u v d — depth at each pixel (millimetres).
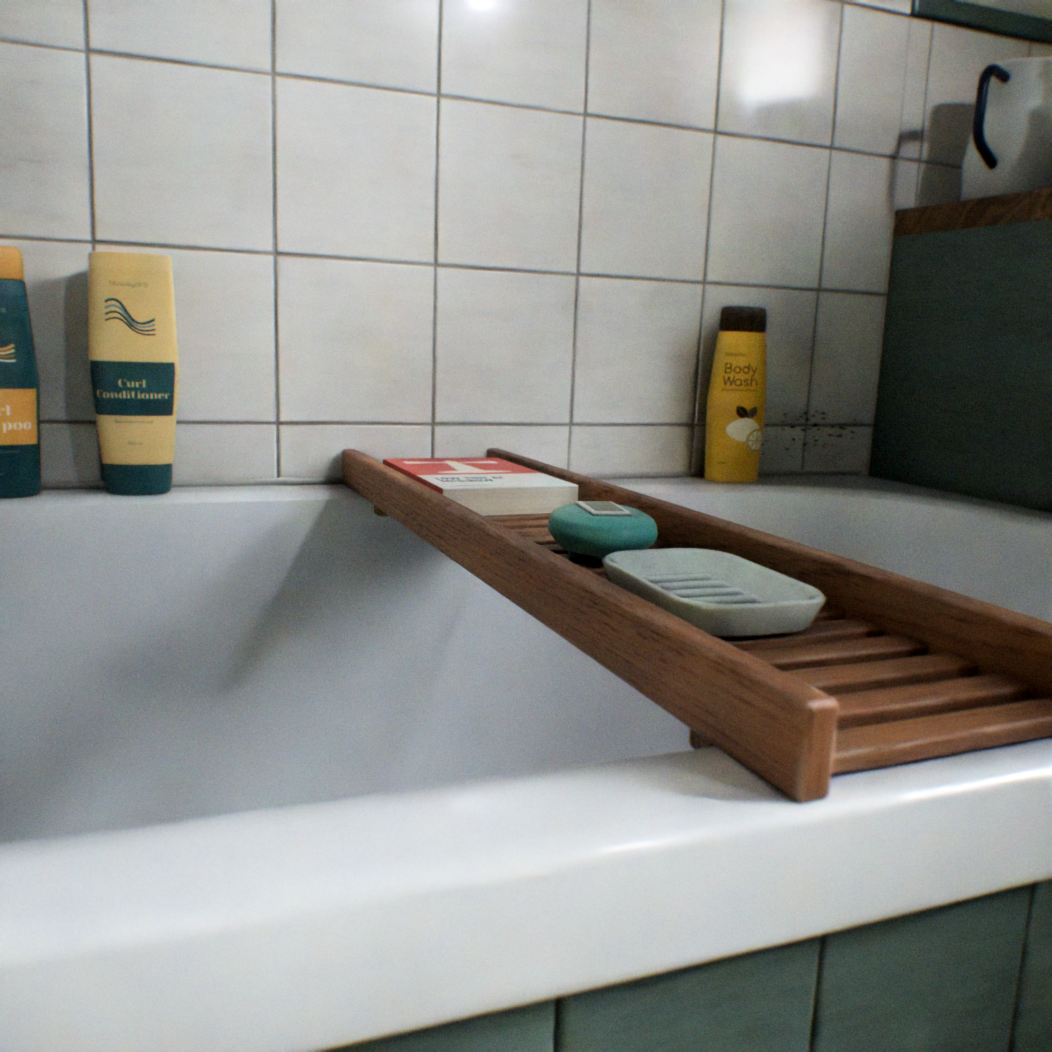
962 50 1100
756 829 290
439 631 924
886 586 461
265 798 887
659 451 1053
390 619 905
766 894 294
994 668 405
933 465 1065
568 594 447
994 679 392
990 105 1023
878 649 428
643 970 283
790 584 471
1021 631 391
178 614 834
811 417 1118
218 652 852
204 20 814
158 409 806
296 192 867
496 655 949
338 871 252
